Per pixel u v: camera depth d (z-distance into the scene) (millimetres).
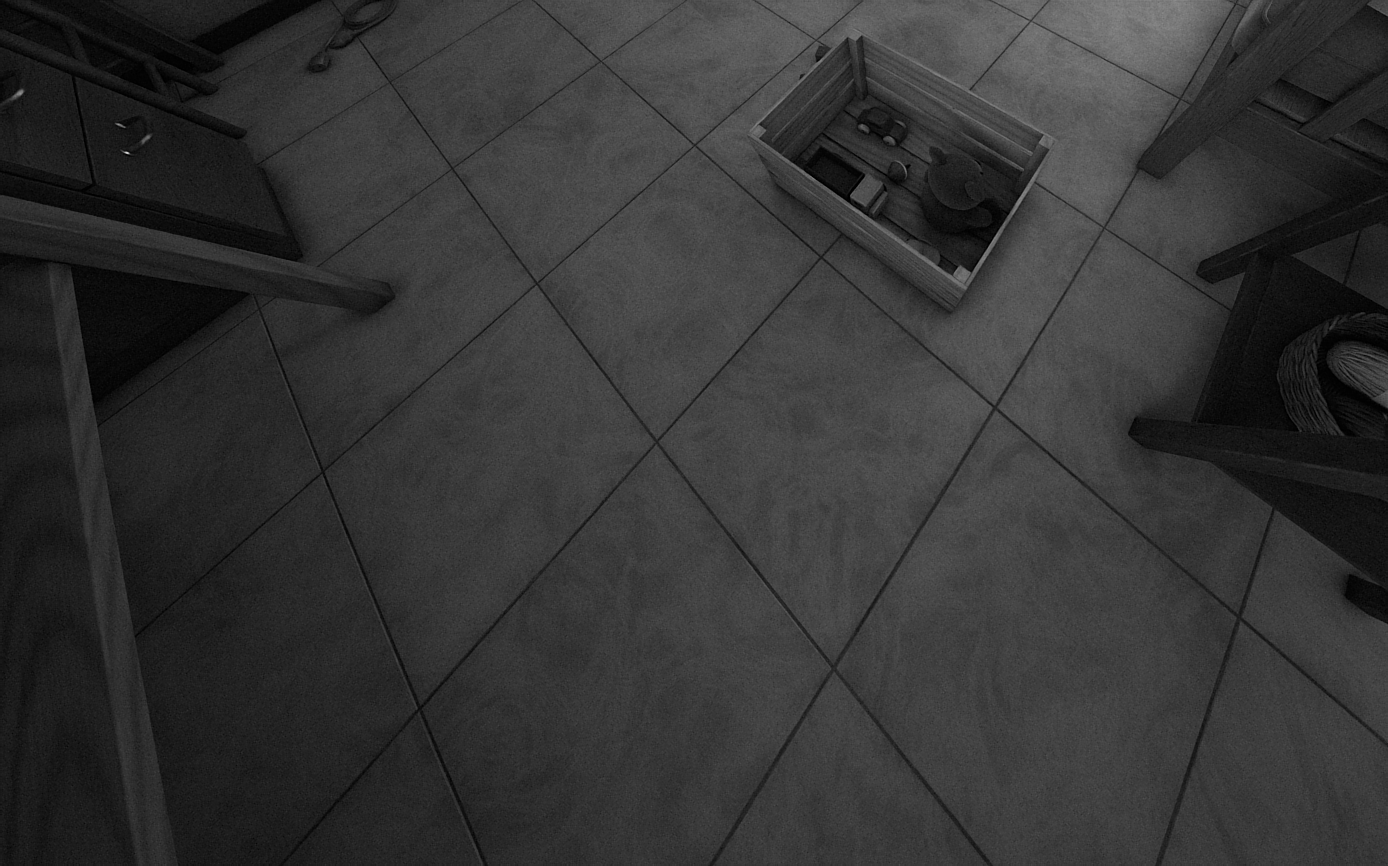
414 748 630
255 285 760
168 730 642
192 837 590
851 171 1035
